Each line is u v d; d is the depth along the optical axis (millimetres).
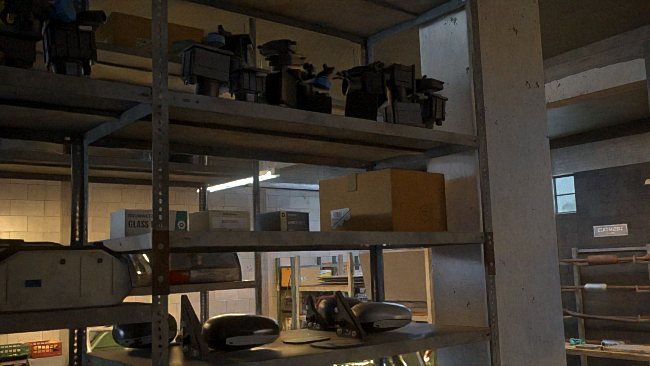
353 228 2279
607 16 5237
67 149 3316
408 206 2211
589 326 9432
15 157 2781
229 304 9727
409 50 5758
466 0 2425
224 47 1809
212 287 3287
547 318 2587
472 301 2403
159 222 1520
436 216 2301
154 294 1491
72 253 1462
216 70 1726
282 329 10257
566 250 9774
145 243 1632
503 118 2562
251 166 10255
